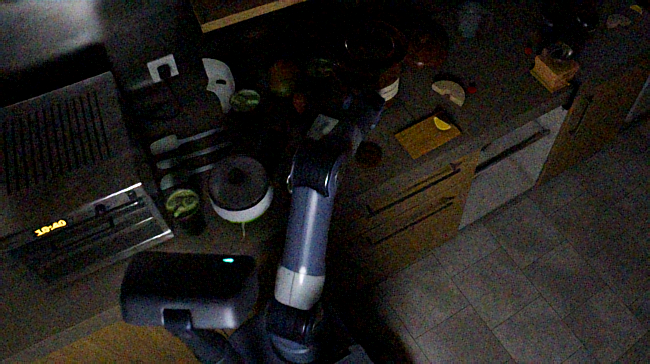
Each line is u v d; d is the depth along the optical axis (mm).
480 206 2407
